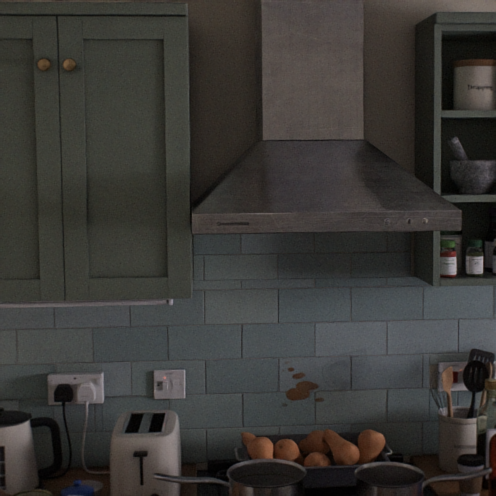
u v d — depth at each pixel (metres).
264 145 2.187
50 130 2.083
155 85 2.102
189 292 2.139
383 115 2.462
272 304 2.476
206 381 2.479
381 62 2.450
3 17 2.055
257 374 2.489
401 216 2.001
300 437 2.448
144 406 2.471
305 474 2.021
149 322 2.454
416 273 2.477
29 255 2.110
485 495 2.246
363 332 2.502
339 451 2.266
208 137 2.430
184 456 2.491
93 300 2.177
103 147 2.104
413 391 2.527
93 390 2.397
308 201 2.018
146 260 2.133
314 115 2.213
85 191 2.101
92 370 2.452
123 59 2.091
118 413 2.467
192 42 2.407
